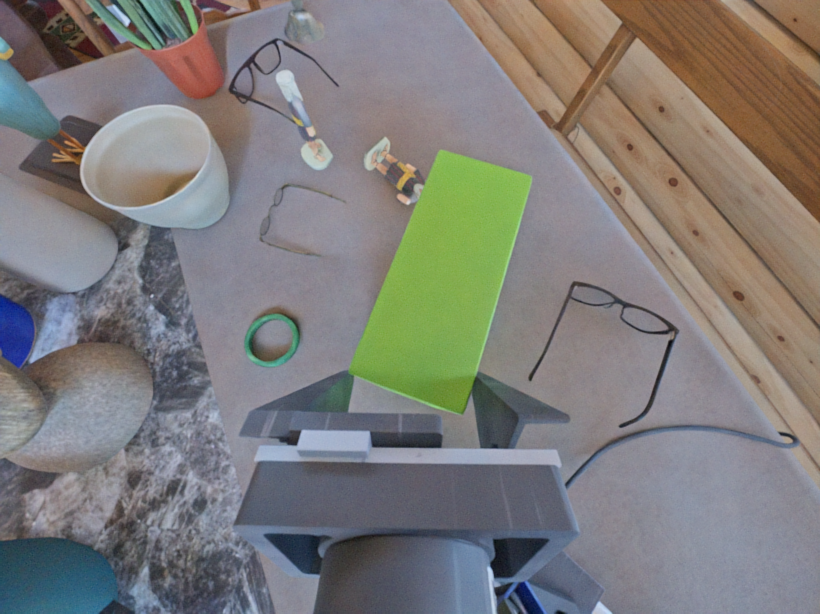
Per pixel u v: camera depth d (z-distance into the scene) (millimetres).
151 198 459
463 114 545
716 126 864
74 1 700
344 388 185
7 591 277
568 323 431
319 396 137
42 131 432
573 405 399
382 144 479
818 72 661
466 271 213
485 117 543
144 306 435
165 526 355
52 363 346
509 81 557
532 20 1271
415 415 108
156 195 465
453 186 234
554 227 477
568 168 502
